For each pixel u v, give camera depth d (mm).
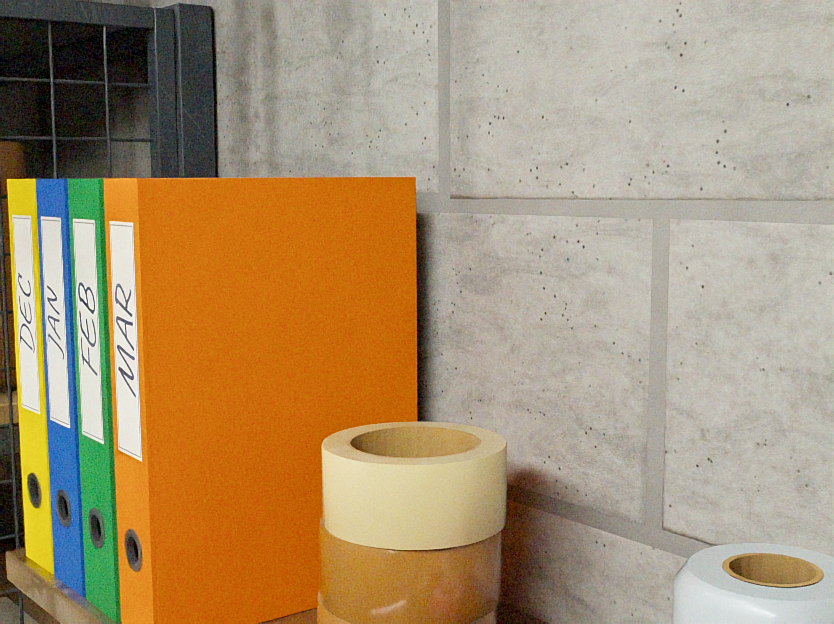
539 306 743
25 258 838
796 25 578
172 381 699
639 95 662
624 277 684
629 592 701
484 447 646
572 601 741
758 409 614
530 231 744
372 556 621
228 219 712
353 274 773
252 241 724
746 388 619
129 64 1203
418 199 836
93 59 1181
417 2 817
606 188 688
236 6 1014
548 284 735
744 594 468
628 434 691
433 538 613
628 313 683
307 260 750
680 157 642
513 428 772
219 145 1063
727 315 626
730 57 611
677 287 651
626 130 672
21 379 866
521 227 751
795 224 589
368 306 784
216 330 714
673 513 666
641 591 693
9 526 1652
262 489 746
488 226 776
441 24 799
